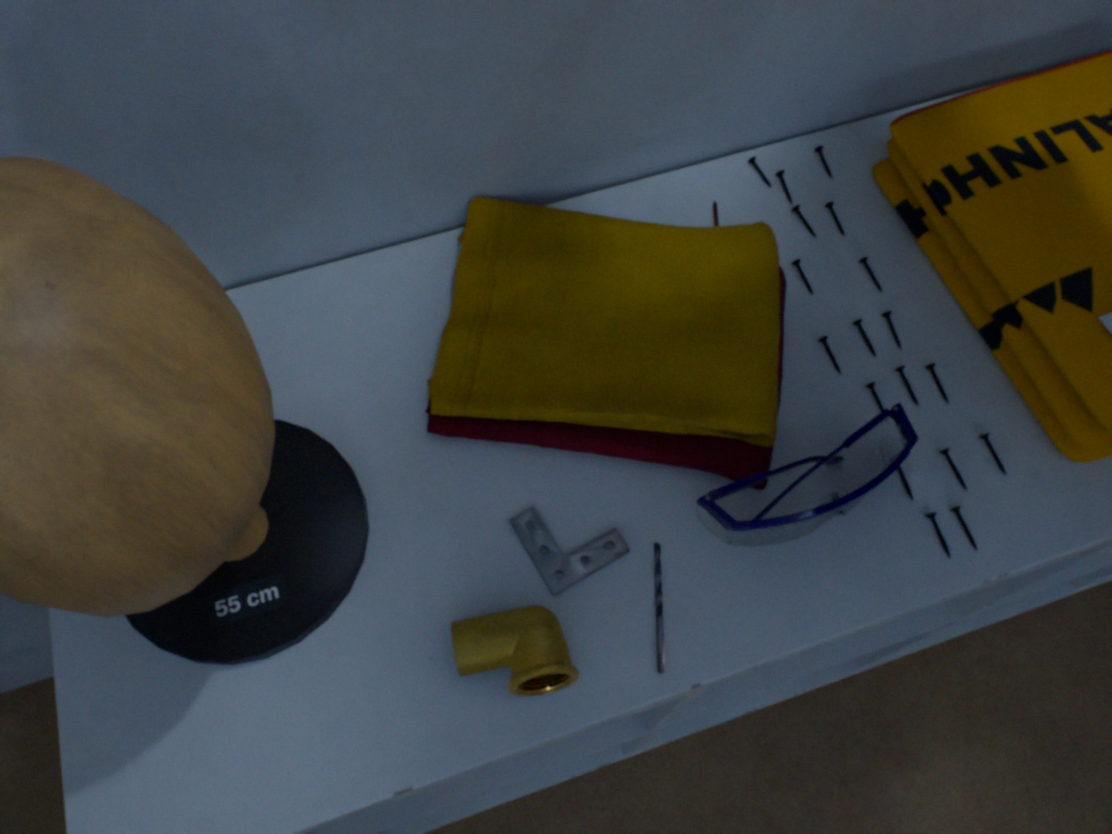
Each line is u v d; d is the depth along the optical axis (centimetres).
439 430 59.3
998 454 59.7
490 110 59.0
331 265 66.6
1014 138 62.3
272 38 48.8
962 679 130.4
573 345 61.3
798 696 129.3
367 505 58.0
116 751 51.3
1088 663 131.5
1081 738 126.8
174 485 32.7
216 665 53.5
